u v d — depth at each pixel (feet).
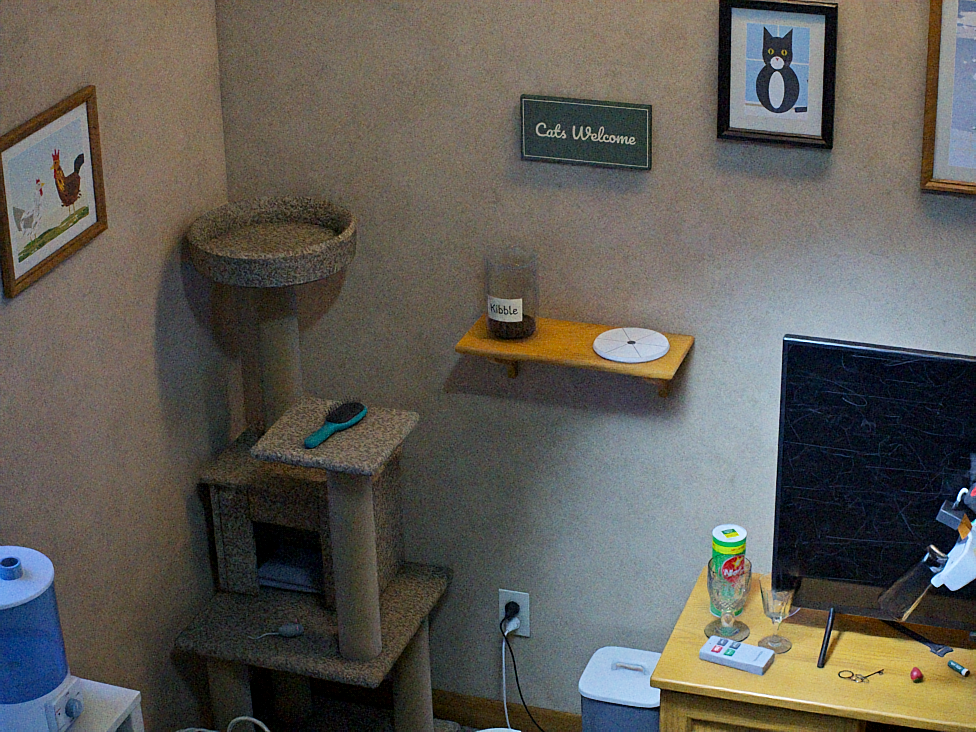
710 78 11.975
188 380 13.163
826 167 11.978
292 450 12.071
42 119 10.781
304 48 12.749
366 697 14.818
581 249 12.732
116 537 12.409
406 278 13.227
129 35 11.768
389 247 13.169
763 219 12.252
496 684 14.419
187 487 13.333
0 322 10.771
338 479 12.247
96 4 11.327
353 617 12.668
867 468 11.754
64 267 11.389
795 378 11.658
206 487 13.623
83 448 11.867
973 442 11.464
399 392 13.620
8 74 10.509
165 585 13.165
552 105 12.307
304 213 13.055
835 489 11.880
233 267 12.175
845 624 12.491
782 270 12.354
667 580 13.576
